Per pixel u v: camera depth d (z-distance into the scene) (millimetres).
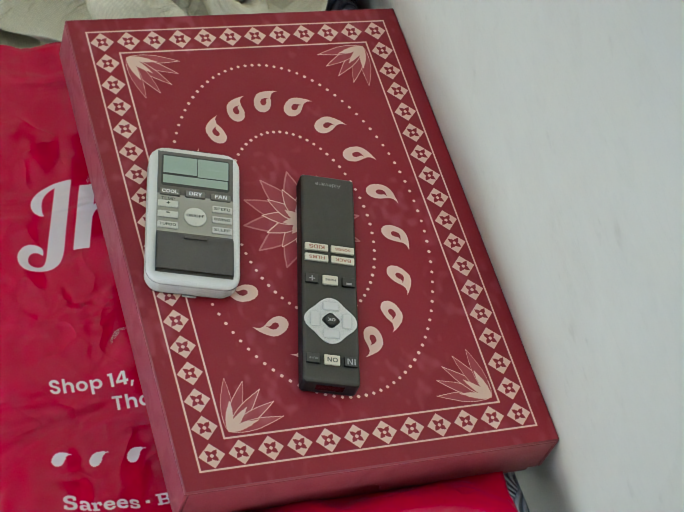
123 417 1152
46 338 1172
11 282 1191
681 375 877
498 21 1061
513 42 1039
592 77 906
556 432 1158
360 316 1171
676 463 919
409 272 1204
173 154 1184
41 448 1129
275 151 1236
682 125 792
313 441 1103
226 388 1109
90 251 1216
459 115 1221
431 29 1244
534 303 1137
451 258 1221
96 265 1209
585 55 909
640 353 936
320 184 1209
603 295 979
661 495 959
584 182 964
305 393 1123
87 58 1241
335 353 1128
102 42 1254
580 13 900
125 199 1176
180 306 1137
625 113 867
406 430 1126
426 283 1202
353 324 1145
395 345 1164
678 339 868
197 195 1167
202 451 1077
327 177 1235
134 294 1133
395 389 1143
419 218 1235
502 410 1156
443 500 1136
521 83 1043
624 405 989
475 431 1140
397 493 1146
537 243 1094
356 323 1146
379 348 1159
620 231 920
